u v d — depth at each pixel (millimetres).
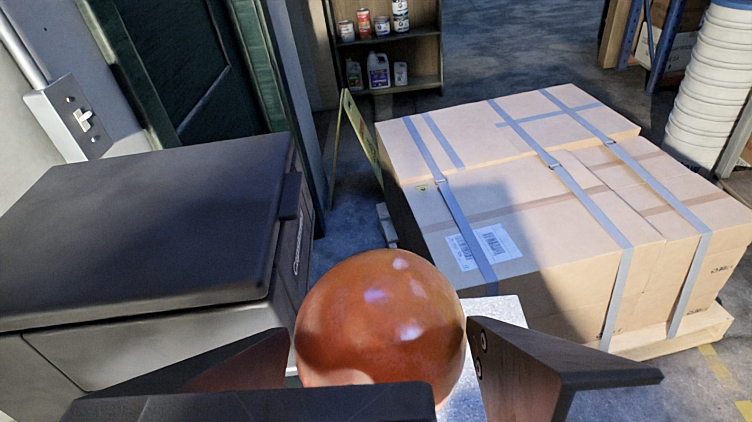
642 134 2505
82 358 284
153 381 91
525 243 1161
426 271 176
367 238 2097
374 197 2357
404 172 1480
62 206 344
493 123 1671
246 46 1513
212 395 74
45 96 499
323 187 2324
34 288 269
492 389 132
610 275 1160
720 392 1315
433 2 3002
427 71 3330
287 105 1673
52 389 307
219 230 291
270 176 338
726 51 1588
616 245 1113
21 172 499
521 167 1442
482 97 3168
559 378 76
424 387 72
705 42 1654
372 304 155
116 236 301
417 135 1670
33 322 257
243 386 120
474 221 1257
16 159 494
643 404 1318
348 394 72
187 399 73
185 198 329
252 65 1560
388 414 68
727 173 1764
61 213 335
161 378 93
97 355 283
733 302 1555
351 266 173
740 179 1759
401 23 2954
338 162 2701
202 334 275
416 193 1403
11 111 492
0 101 479
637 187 1316
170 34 1087
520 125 1632
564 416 81
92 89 629
